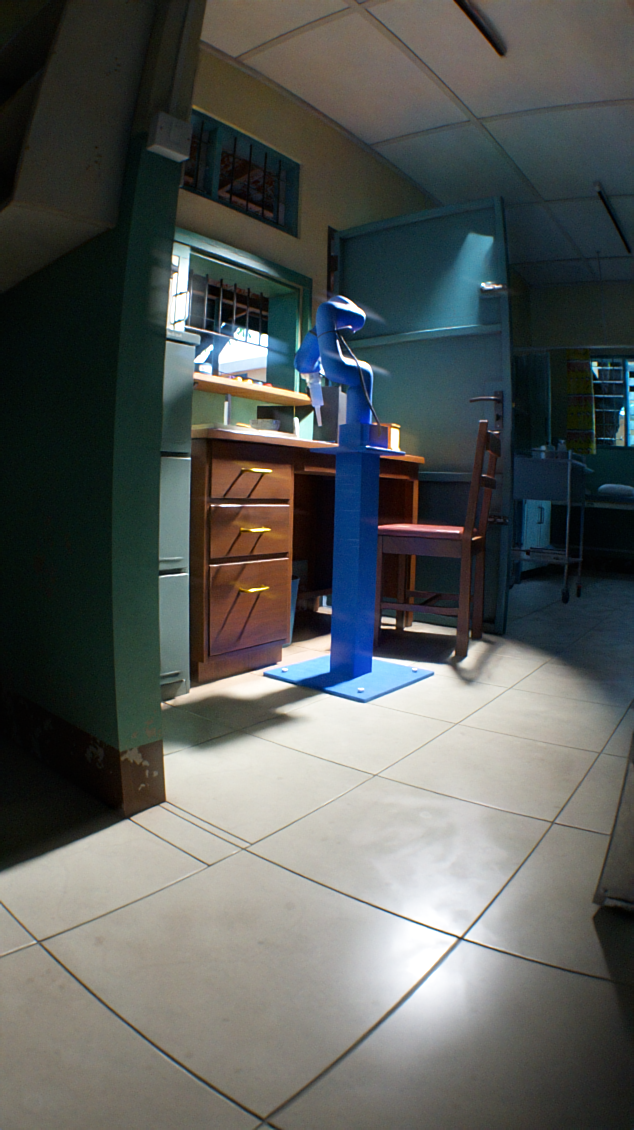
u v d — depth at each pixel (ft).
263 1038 1.800
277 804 3.790
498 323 8.465
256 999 2.025
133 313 3.227
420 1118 1.374
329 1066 1.658
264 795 3.911
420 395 9.615
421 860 3.116
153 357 3.381
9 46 3.053
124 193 3.145
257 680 6.527
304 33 7.073
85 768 3.730
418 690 6.271
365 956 2.315
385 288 9.846
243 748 4.693
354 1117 1.400
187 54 3.115
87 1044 1.649
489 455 8.422
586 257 15.444
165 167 3.204
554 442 18.904
